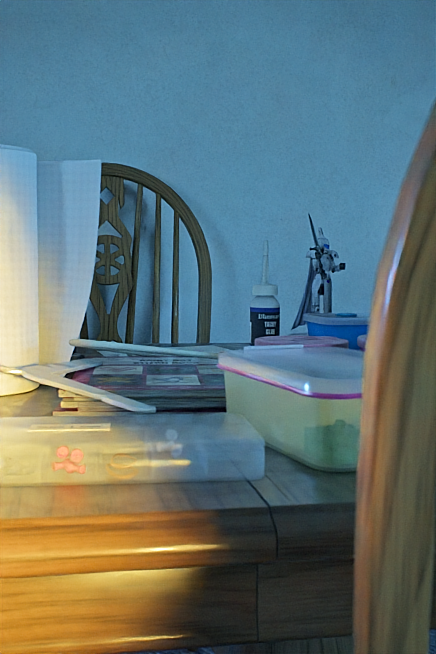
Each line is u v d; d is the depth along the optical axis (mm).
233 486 574
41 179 1012
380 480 318
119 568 494
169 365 1011
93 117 1893
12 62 1849
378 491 319
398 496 322
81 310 985
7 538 486
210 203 1961
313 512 529
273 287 1303
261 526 513
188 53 1917
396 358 304
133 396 836
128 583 547
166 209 1944
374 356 308
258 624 565
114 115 1901
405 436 314
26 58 1854
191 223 1854
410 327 301
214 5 1916
